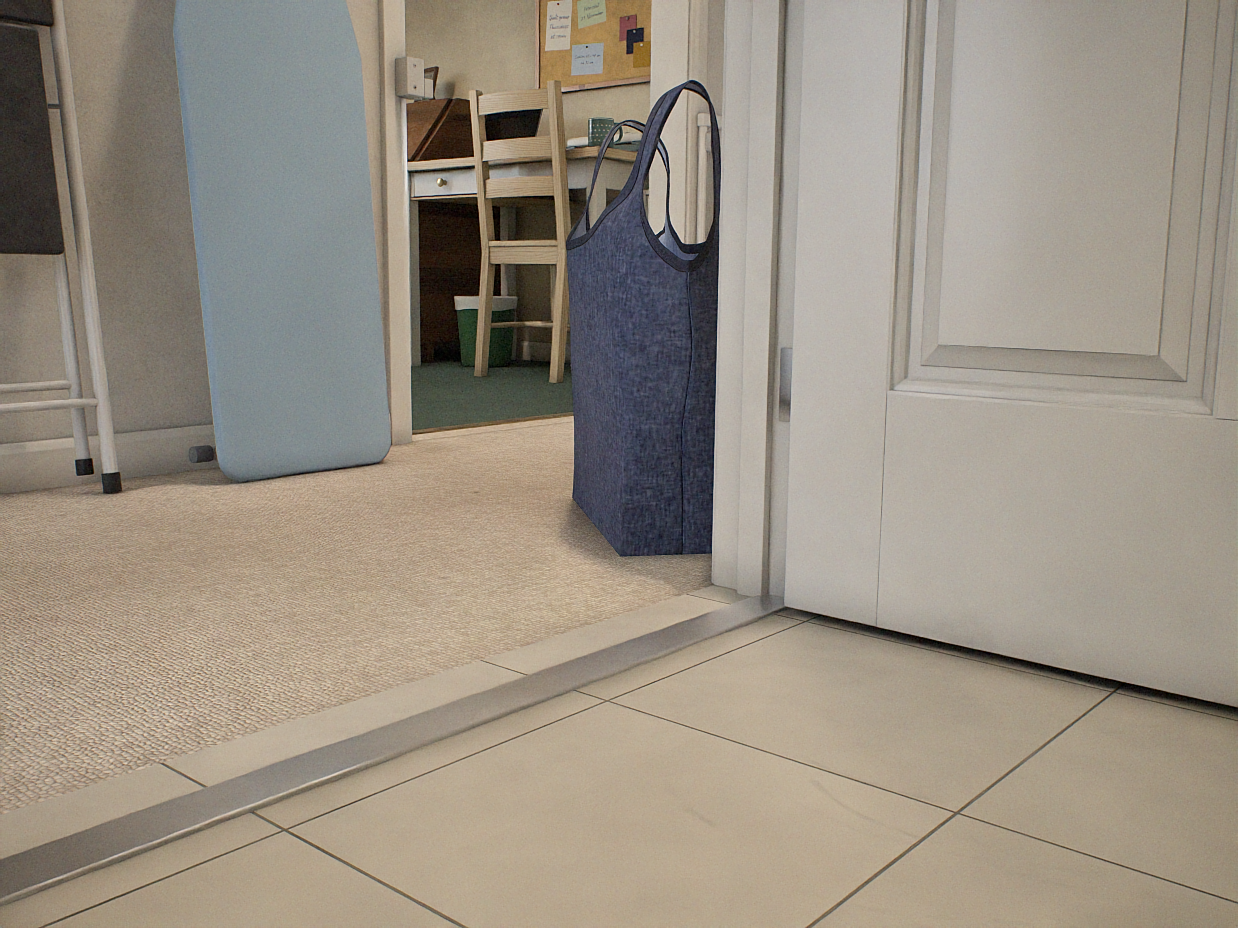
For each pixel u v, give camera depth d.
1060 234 0.972
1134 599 0.963
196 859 0.682
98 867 0.669
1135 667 0.969
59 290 1.771
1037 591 1.016
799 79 1.164
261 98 1.919
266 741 0.855
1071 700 0.958
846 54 1.077
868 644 1.099
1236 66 0.877
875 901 0.644
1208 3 0.888
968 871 0.678
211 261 1.854
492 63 4.748
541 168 3.848
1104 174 0.944
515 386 3.634
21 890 0.638
